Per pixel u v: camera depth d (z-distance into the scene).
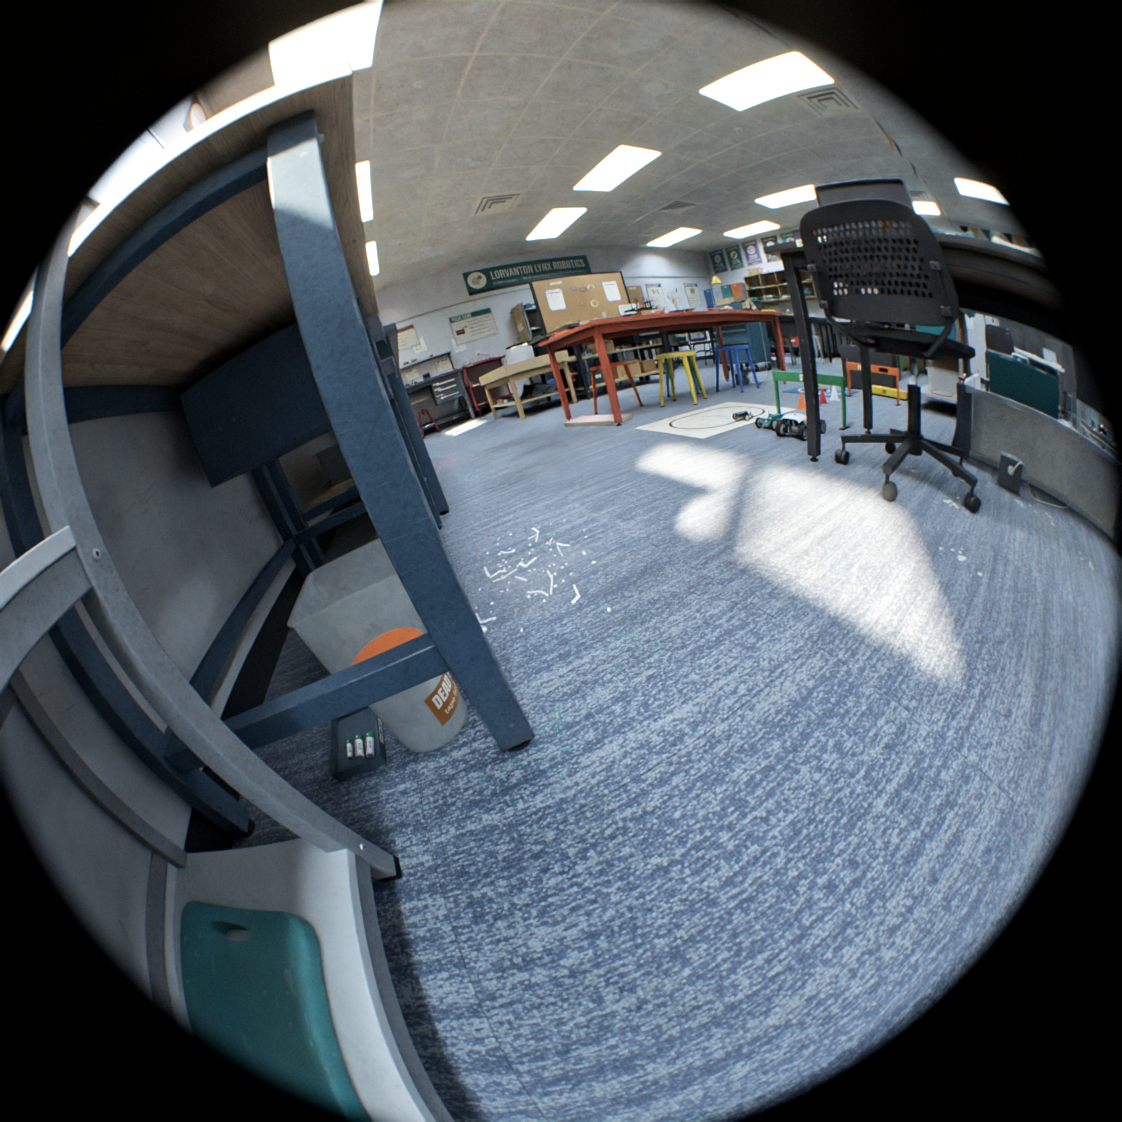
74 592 0.084
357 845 0.284
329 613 0.995
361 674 0.347
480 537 1.155
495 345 5.860
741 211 3.525
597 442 1.866
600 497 1.172
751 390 2.427
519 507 1.295
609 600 0.702
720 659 0.498
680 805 0.335
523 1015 0.154
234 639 0.601
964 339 0.953
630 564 0.789
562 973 0.196
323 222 0.165
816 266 0.538
